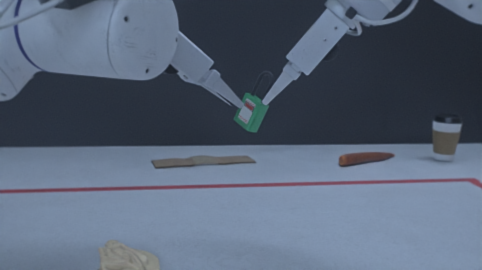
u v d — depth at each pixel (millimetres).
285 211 902
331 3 711
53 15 497
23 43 546
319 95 1389
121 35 485
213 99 1348
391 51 1395
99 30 490
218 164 1190
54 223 820
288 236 796
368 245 771
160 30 530
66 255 711
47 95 1283
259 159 1244
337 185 1058
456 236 814
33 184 1009
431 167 1216
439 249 764
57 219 837
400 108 1431
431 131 1459
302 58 720
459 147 1431
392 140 1446
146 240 766
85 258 703
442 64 1425
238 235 794
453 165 1239
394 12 1376
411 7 720
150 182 1043
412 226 850
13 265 678
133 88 1311
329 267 697
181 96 1334
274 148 1359
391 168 1197
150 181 1049
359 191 1023
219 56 1328
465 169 1207
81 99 1297
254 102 772
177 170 1132
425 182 1095
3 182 1016
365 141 1434
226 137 1373
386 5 686
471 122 1472
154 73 532
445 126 1247
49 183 1018
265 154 1293
